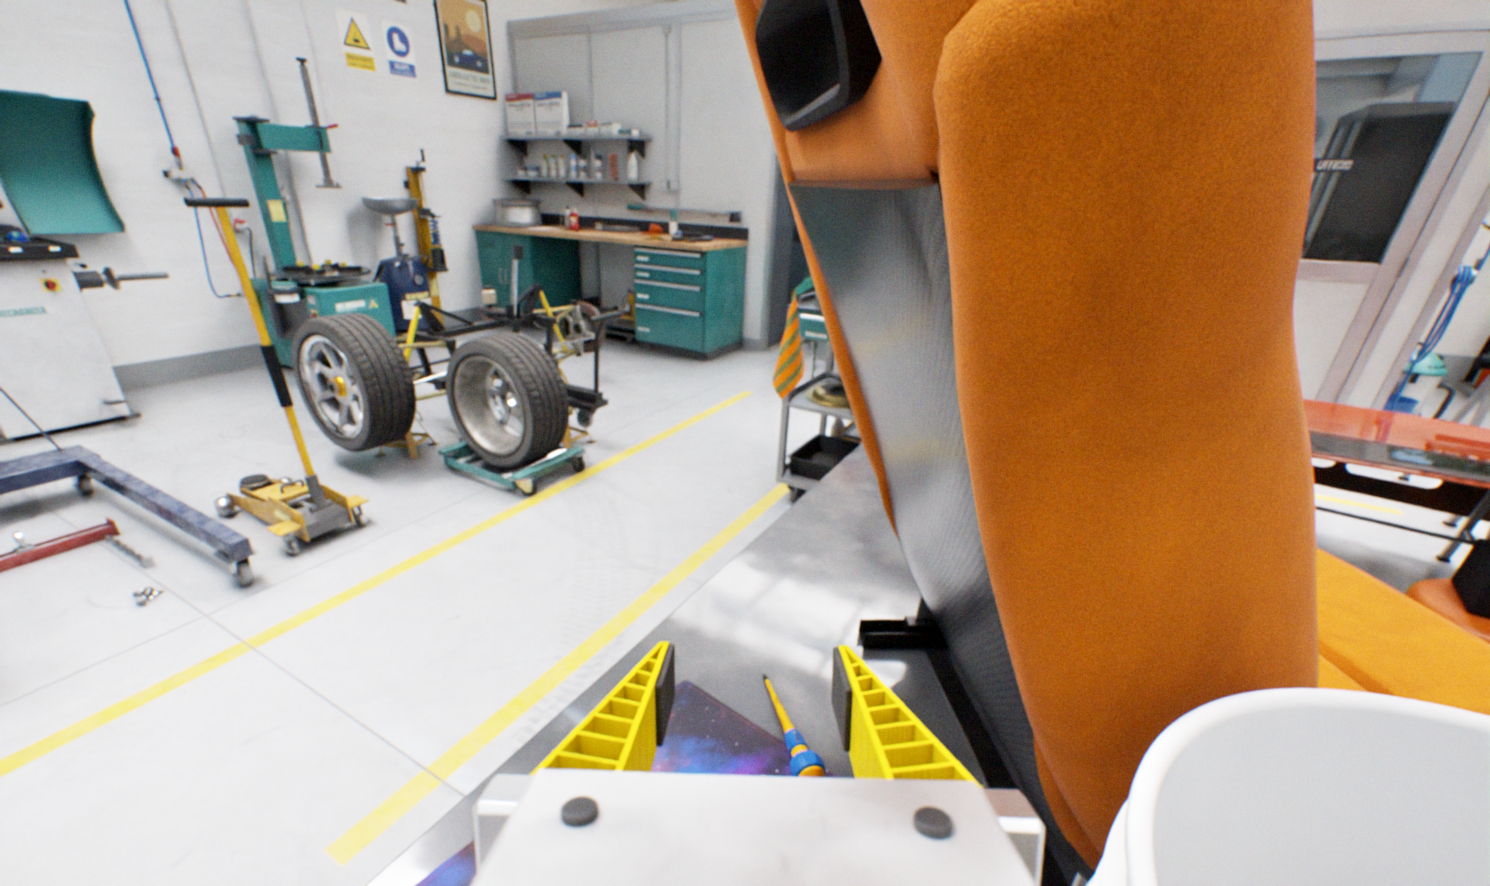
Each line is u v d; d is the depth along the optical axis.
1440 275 3.365
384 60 4.881
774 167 4.930
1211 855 0.318
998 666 0.479
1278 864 0.322
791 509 1.223
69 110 3.426
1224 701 0.277
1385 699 0.283
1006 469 0.298
